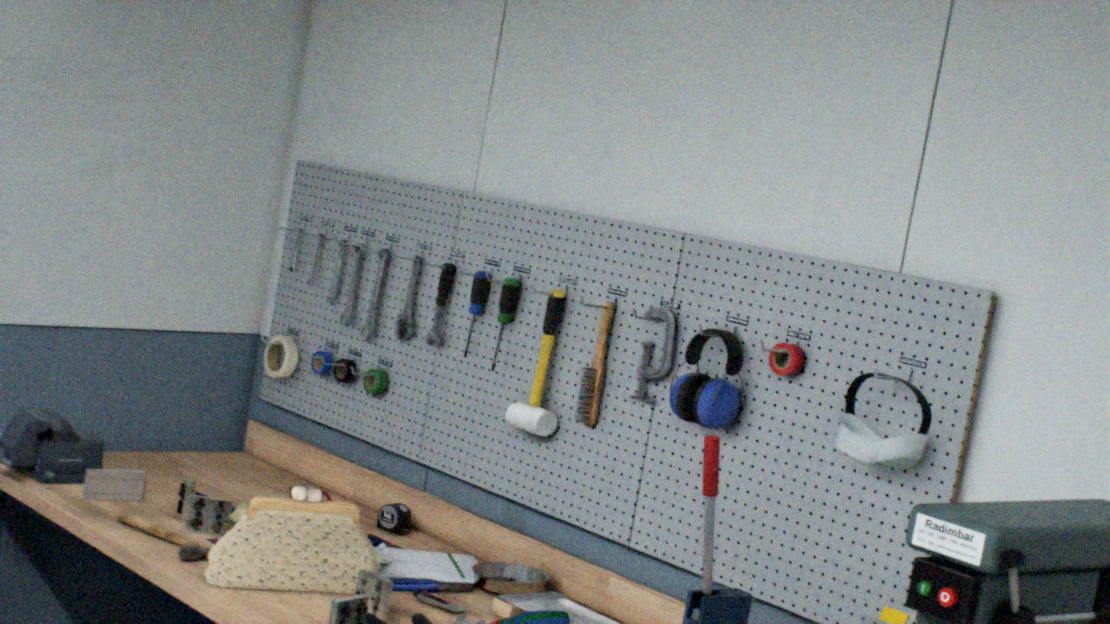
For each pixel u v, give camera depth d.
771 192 3.272
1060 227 2.790
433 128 4.108
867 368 3.037
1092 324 2.734
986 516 2.369
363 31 4.363
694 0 3.465
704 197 3.407
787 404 3.173
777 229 3.255
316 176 4.437
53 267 4.304
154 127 4.384
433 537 3.966
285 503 3.392
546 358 3.652
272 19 4.510
